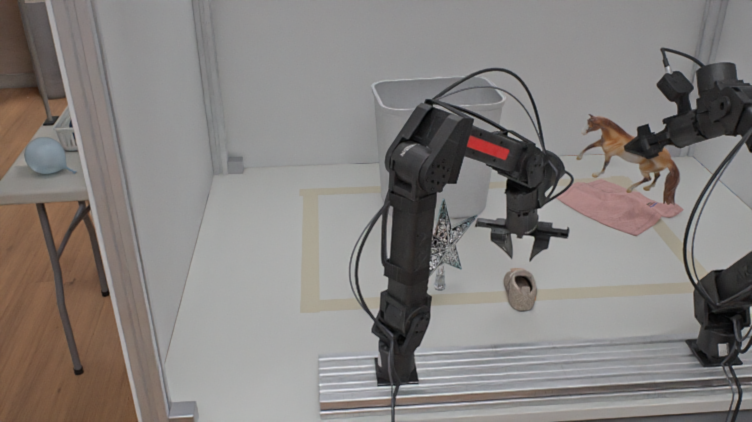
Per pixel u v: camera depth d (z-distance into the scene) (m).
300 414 1.204
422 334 1.178
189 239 1.608
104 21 1.037
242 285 1.533
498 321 1.422
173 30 1.530
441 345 1.358
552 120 2.046
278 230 1.733
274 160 2.035
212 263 1.608
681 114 1.264
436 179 1.051
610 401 1.228
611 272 1.571
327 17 1.855
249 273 1.572
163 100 1.403
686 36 1.959
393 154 1.071
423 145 1.134
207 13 1.787
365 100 1.972
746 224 1.751
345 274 1.568
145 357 1.098
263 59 1.894
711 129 1.211
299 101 1.958
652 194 1.889
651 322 1.417
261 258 1.625
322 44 1.888
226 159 1.980
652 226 1.743
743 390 1.240
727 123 1.143
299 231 1.729
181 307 1.465
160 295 1.309
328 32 1.874
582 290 1.512
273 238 1.701
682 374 1.227
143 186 1.220
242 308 1.462
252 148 2.012
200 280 1.549
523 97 2.005
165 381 1.145
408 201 1.074
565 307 1.461
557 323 1.416
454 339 1.374
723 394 1.242
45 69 4.924
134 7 1.211
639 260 1.613
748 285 1.115
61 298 2.425
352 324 1.415
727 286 1.169
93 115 0.909
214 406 1.221
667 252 1.641
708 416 1.261
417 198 1.060
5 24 5.050
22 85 5.251
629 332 1.390
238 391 1.252
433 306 1.465
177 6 1.585
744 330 1.330
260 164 2.037
